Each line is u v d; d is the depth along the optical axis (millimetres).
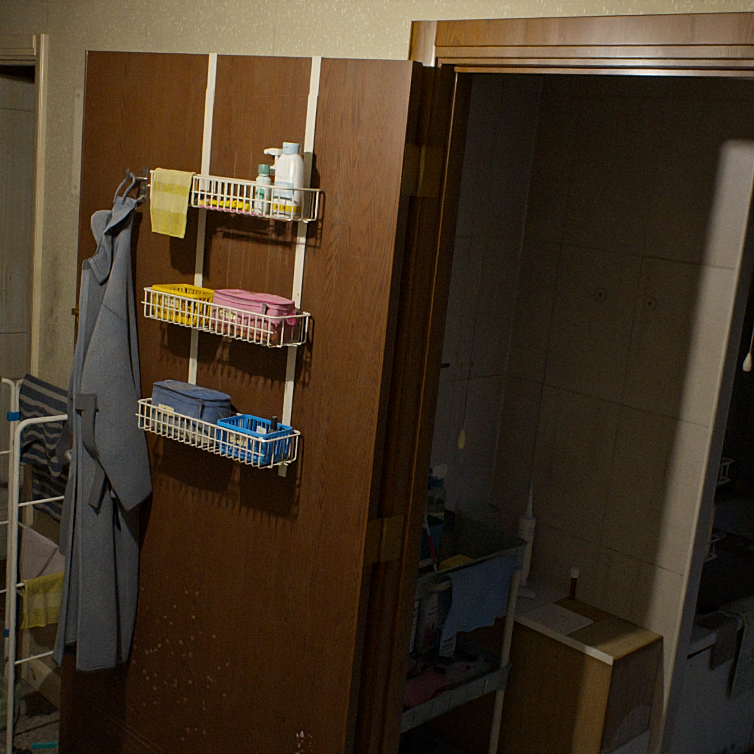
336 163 2143
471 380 3143
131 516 2577
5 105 4033
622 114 2901
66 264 3136
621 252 2938
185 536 2538
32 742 3160
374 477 2185
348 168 2126
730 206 2704
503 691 2910
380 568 2278
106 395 2451
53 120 3124
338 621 2273
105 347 2436
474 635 3084
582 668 2823
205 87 2339
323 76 2139
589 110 2974
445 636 2533
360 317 2148
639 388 2931
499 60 1962
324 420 2235
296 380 2271
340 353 2190
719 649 3124
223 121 2318
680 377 2840
